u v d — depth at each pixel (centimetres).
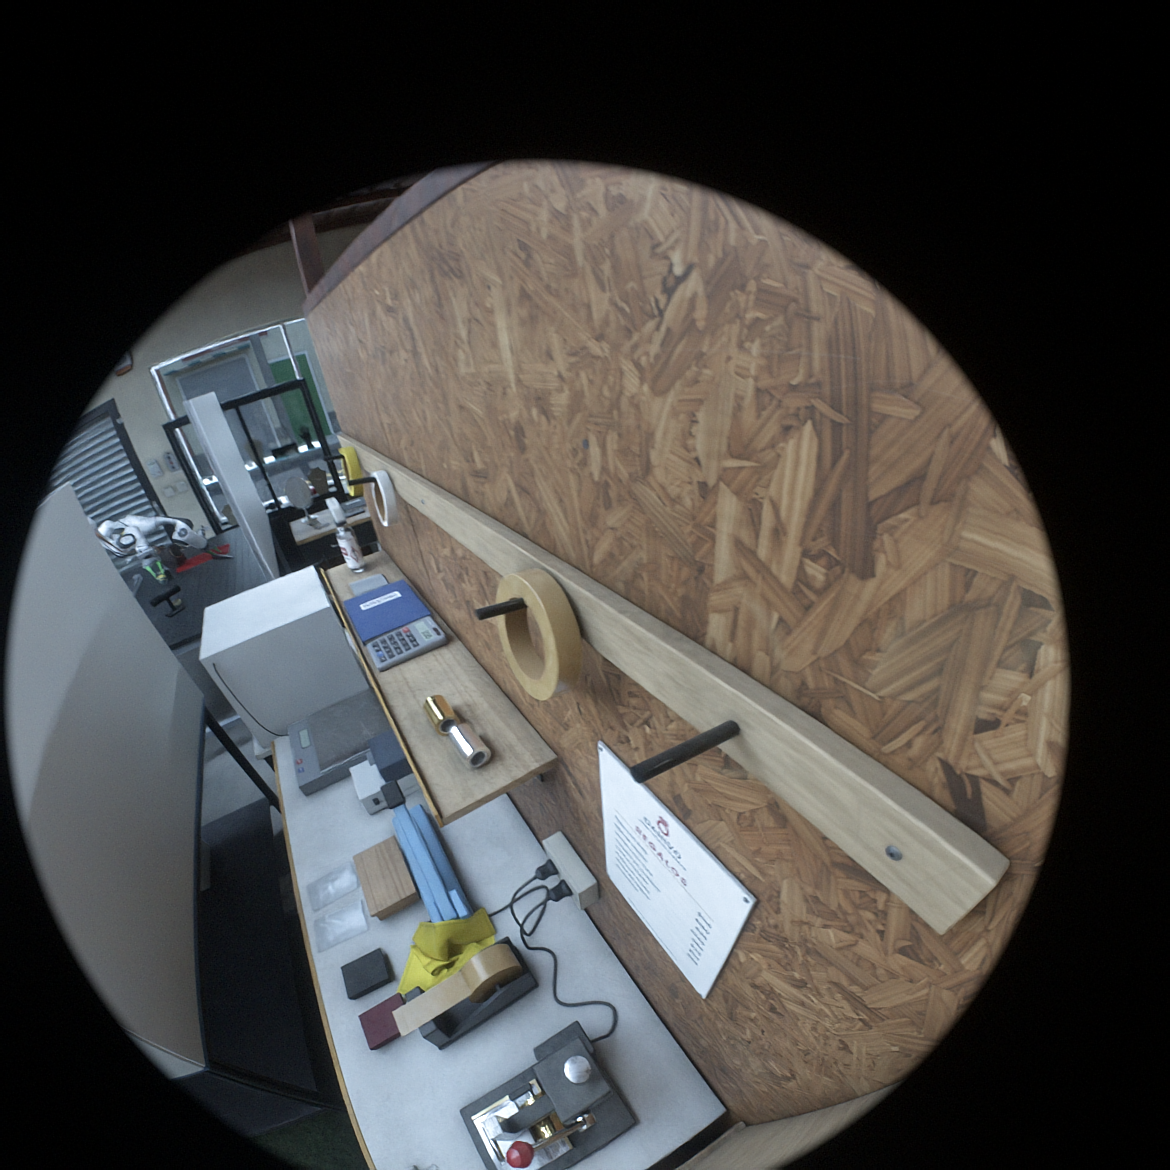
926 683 16.7
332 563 349.6
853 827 20.8
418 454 63.6
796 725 22.3
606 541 32.6
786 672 23.2
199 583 284.4
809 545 19.0
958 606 14.5
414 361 49.6
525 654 44.8
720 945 43.0
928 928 20.6
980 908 17.4
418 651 89.2
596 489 30.9
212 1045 133.0
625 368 23.5
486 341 34.4
